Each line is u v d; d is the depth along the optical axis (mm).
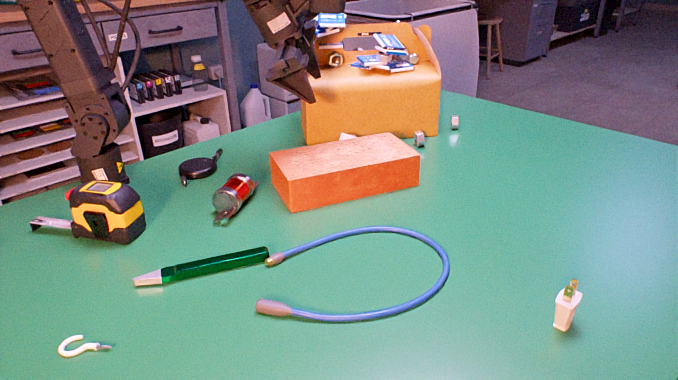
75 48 634
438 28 1931
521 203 677
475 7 2106
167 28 2070
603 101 3450
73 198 584
